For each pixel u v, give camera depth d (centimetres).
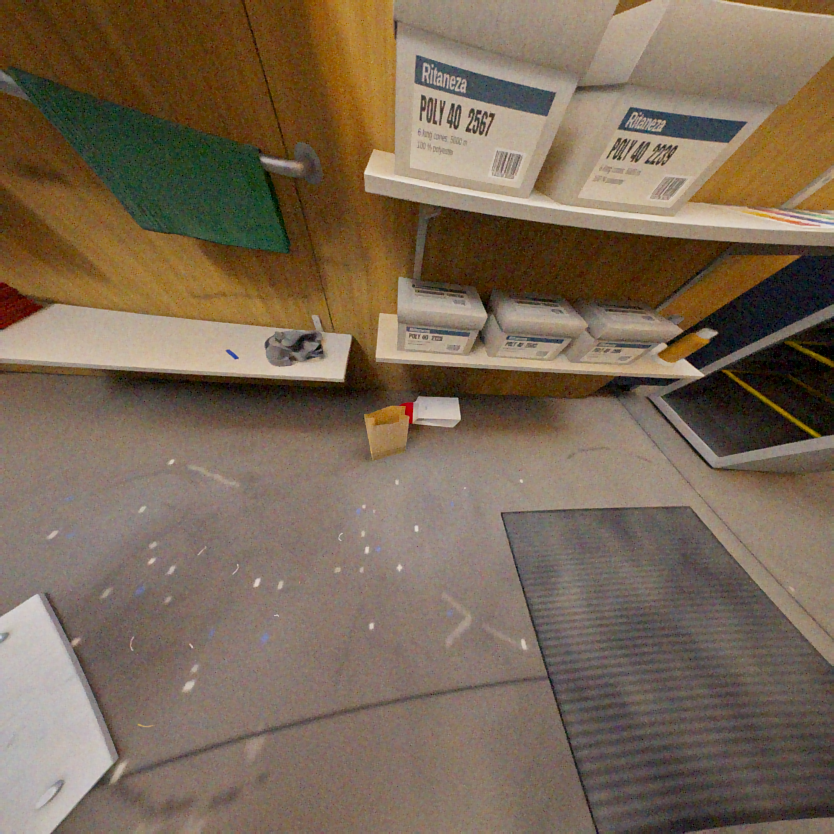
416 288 55.5
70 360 55.8
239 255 56.8
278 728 50.3
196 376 94.0
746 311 84.4
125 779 46.5
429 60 25.6
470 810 48.6
